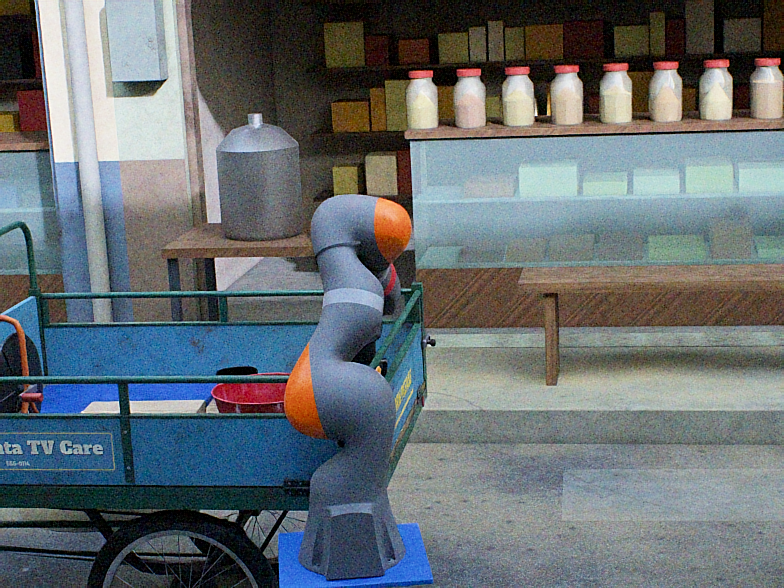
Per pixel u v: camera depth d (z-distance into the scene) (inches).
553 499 198.44
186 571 148.53
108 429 139.61
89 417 139.56
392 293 144.20
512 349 253.49
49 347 177.73
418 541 133.30
